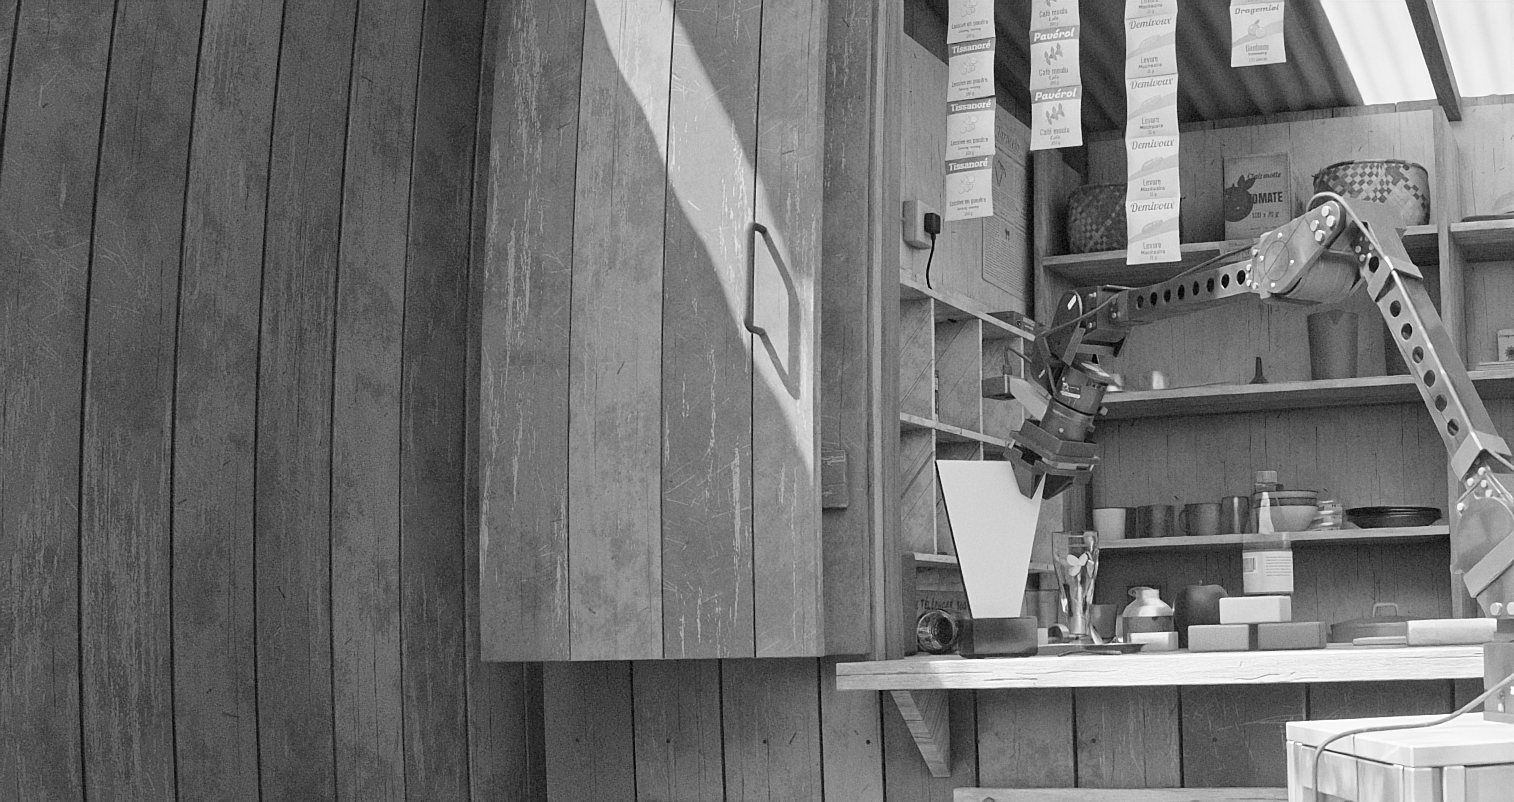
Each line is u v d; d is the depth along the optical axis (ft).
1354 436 12.913
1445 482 12.753
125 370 4.822
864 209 6.310
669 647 5.854
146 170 4.886
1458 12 11.437
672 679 6.530
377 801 6.020
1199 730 6.057
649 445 5.901
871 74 6.435
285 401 5.598
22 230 4.371
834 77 6.325
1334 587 12.906
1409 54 12.179
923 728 6.056
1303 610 12.951
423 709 6.336
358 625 5.971
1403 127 12.913
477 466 6.745
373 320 6.087
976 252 11.491
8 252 4.319
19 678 4.355
